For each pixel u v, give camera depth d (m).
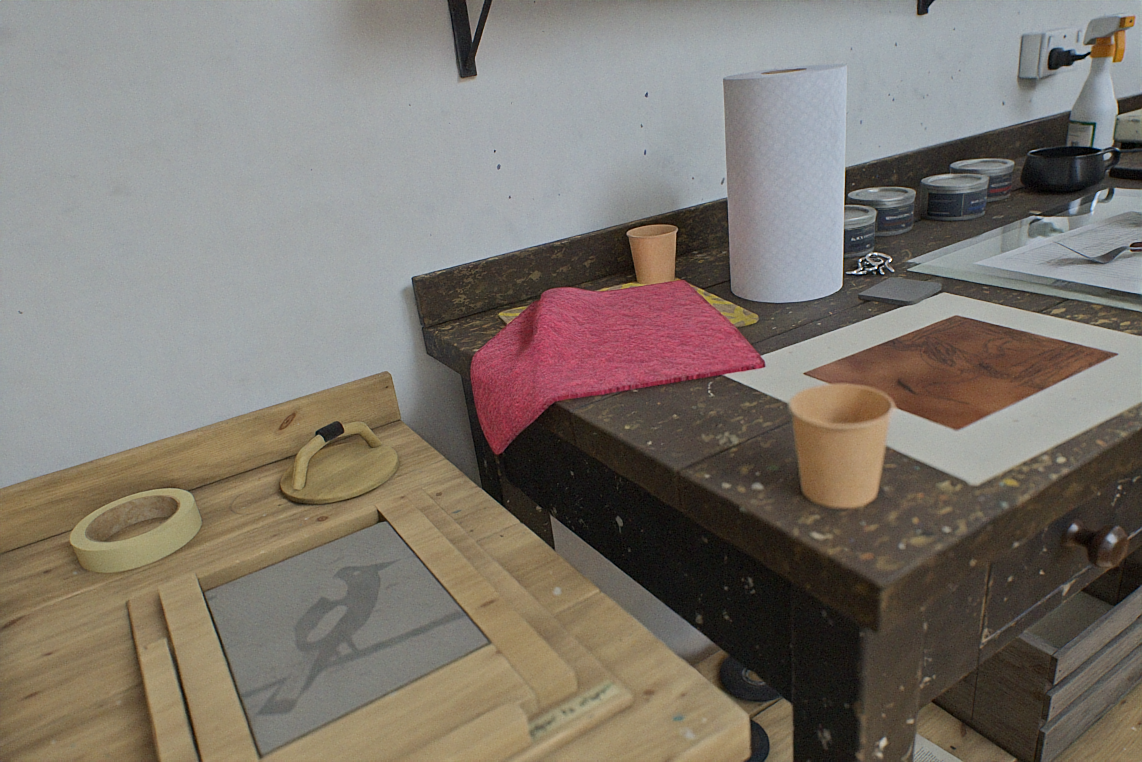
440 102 0.900
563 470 0.814
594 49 0.983
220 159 0.800
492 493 0.989
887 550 0.456
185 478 0.835
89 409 0.803
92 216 0.757
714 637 0.664
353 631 0.563
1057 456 0.526
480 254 0.981
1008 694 1.080
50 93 0.713
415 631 0.556
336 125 0.849
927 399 0.618
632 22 1.000
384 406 0.931
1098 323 0.721
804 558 0.476
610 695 0.501
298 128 0.830
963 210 1.095
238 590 0.625
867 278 0.916
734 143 0.837
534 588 0.624
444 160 0.922
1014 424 0.570
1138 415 0.563
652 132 1.062
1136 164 1.301
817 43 1.169
